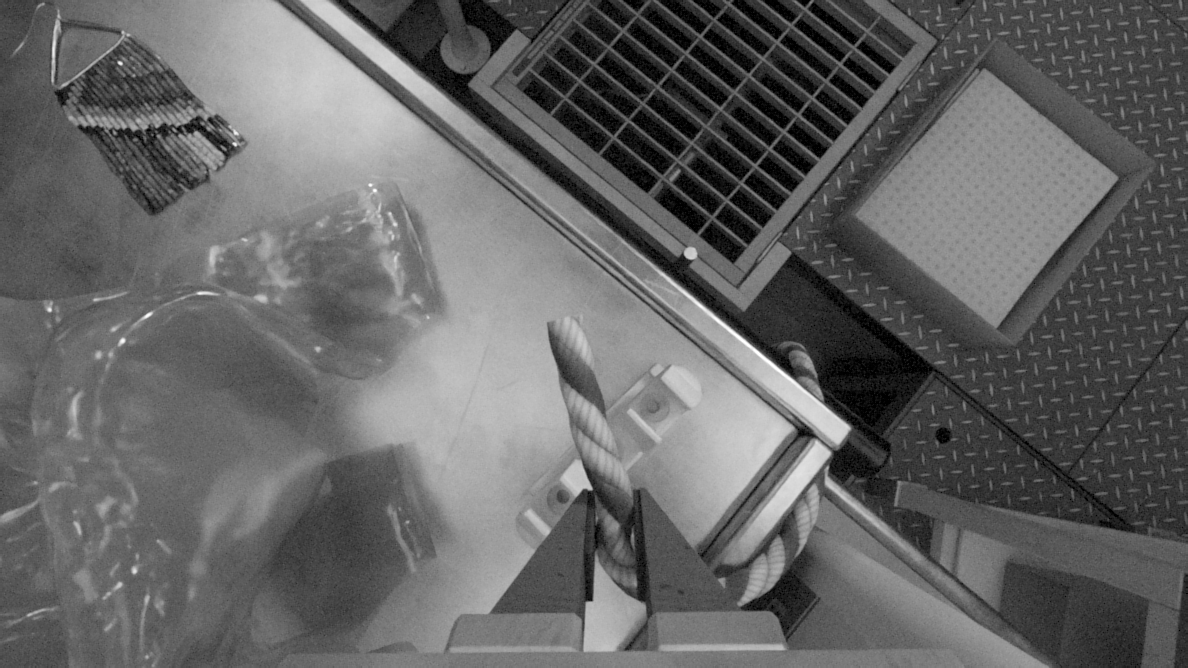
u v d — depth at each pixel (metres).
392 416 0.248
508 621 0.123
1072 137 0.948
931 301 0.926
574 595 0.135
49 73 0.255
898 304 0.983
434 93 0.243
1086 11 1.022
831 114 1.005
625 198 0.990
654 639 0.118
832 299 1.033
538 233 0.254
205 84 0.257
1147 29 1.020
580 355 0.169
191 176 0.253
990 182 0.920
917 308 0.975
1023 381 0.976
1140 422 0.973
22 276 0.251
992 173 0.921
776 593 0.264
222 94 0.257
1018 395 0.974
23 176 0.254
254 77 0.258
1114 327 0.984
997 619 0.273
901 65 1.011
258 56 0.258
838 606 0.220
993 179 0.921
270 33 0.259
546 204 0.241
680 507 0.247
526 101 1.000
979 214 0.918
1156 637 0.470
